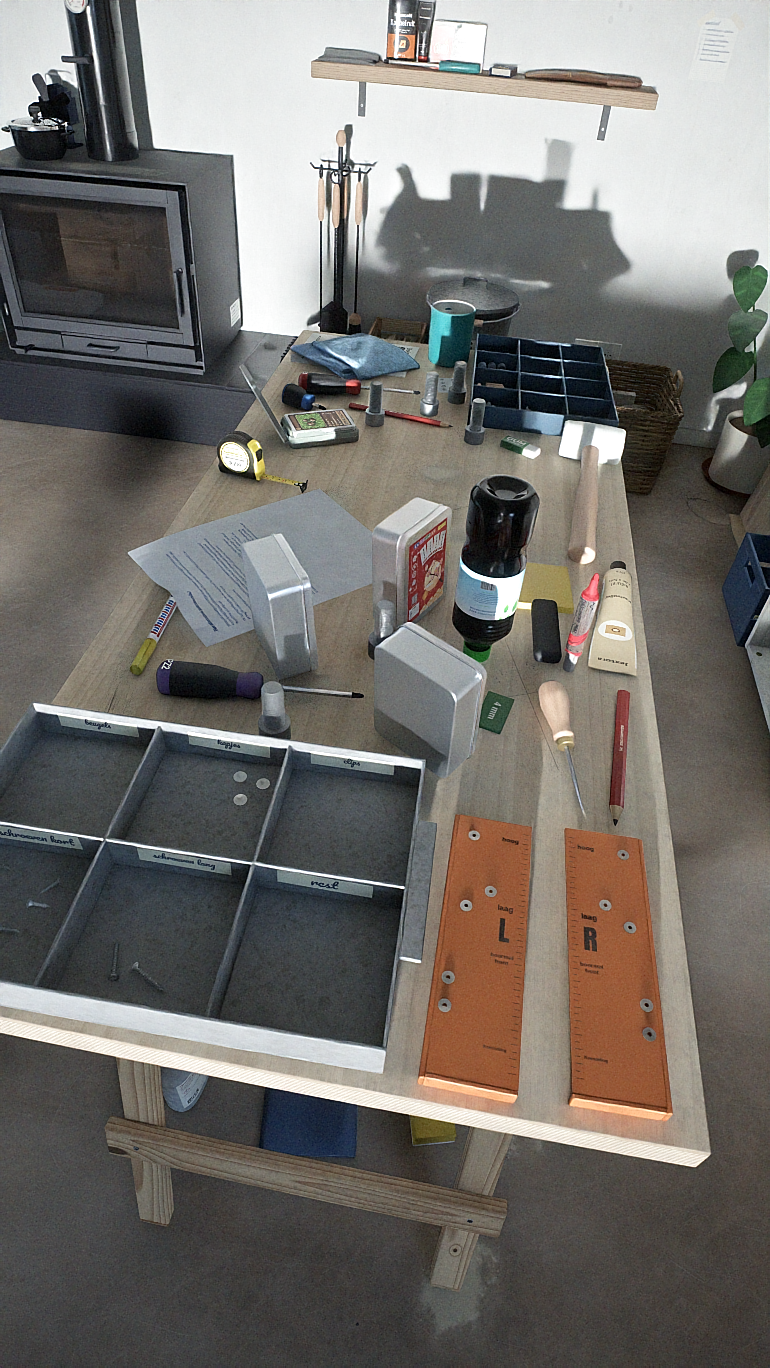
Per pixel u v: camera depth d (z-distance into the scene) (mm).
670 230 2511
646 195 2456
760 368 2757
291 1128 1181
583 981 561
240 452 1040
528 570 950
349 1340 1005
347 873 628
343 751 677
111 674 782
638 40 2197
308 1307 1028
